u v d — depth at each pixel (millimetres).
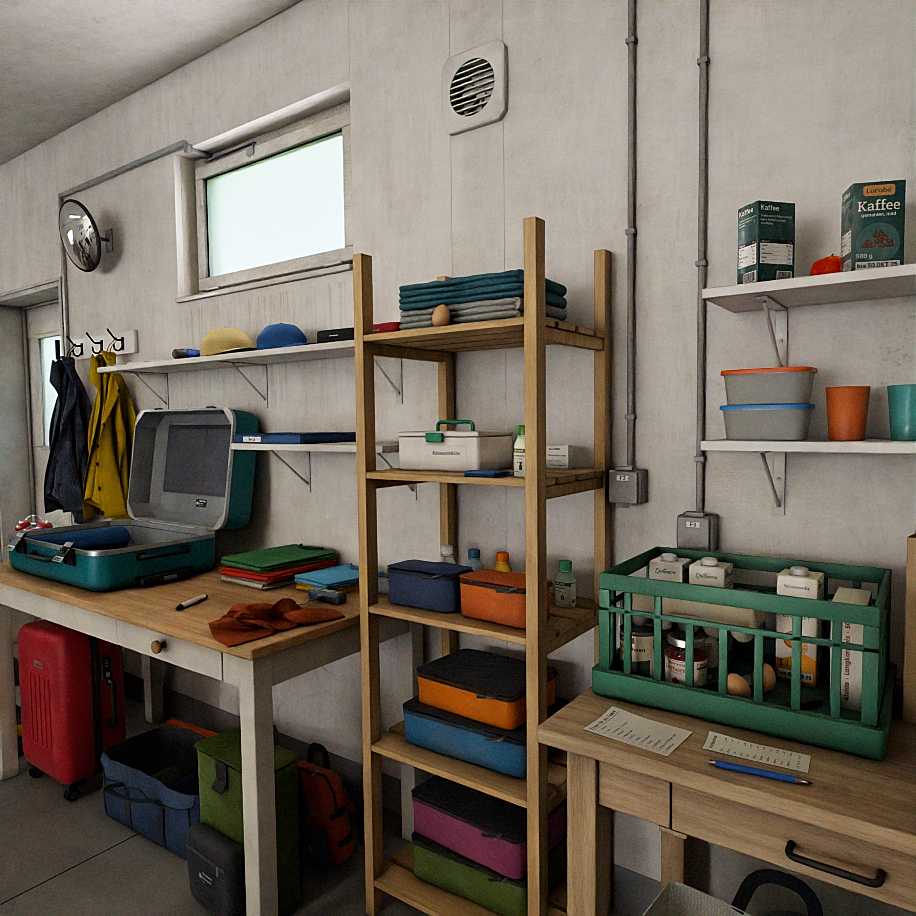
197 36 2502
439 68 1986
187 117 2711
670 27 1595
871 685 1047
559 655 1856
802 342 1468
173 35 2493
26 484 4070
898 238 1209
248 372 2572
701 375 1578
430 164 2023
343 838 1960
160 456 2825
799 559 1494
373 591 1743
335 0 2211
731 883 1617
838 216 1416
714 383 1580
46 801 2342
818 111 1427
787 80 1458
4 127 3246
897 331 1367
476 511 1992
